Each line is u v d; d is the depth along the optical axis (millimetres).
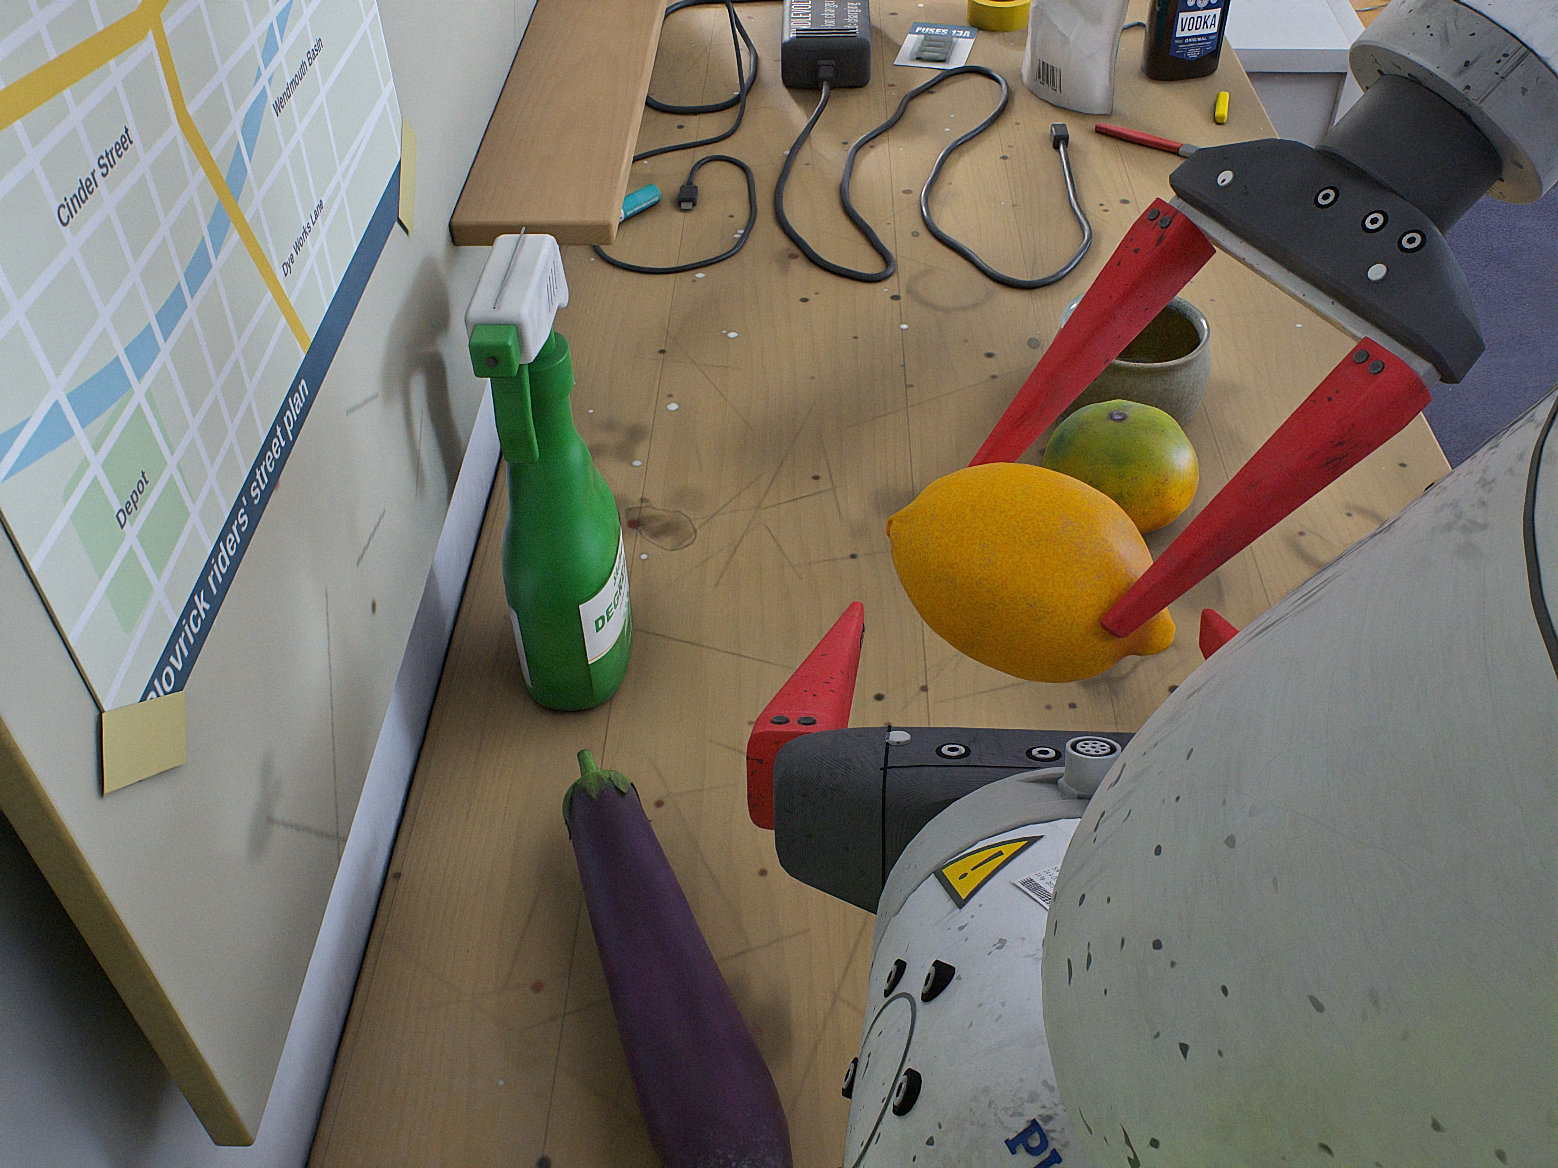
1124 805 129
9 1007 334
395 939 588
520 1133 525
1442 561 95
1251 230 467
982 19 1268
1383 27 440
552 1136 524
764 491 799
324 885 453
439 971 576
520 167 636
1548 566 83
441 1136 525
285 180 417
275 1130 495
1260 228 463
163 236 340
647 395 869
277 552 414
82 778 306
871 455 821
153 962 338
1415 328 418
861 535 769
